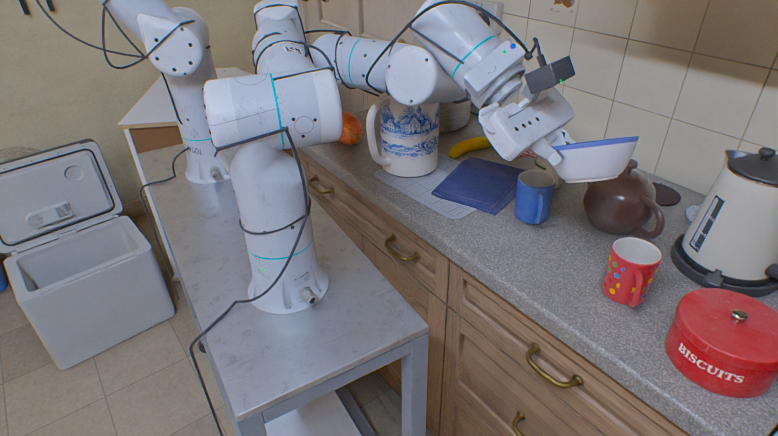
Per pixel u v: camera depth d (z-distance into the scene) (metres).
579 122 1.372
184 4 2.509
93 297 1.890
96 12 2.308
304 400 0.820
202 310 0.945
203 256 1.083
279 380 0.806
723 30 1.018
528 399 1.048
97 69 2.412
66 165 1.956
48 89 2.331
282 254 0.871
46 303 1.785
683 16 1.069
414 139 1.202
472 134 1.487
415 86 0.854
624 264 0.836
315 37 2.422
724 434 0.674
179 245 1.120
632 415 0.822
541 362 0.969
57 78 2.333
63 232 2.046
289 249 0.871
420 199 1.186
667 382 0.744
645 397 0.757
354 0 2.047
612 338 0.817
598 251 1.007
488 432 1.228
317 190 1.470
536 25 1.374
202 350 1.971
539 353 0.962
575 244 1.029
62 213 1.984
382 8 1.935
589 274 0.950
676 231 1.056
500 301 1.000
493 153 1.380
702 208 0.912
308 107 0.746
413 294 1.293
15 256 1.947
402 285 1.326
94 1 2.284
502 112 0.760
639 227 1.007
